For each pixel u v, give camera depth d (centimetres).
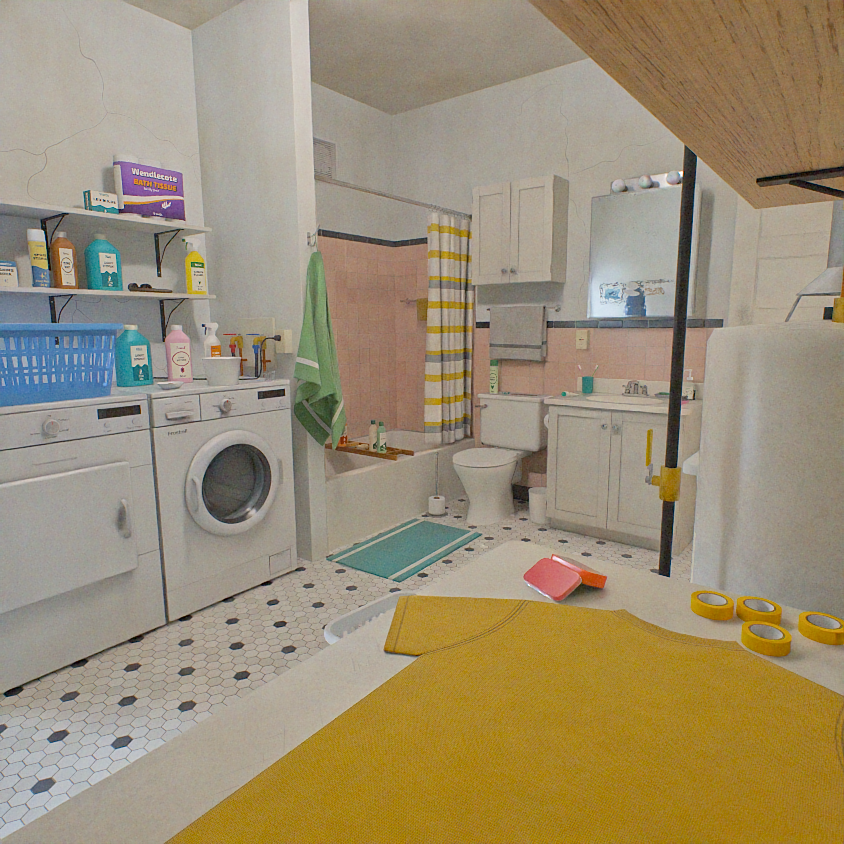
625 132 340.5
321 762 58.2
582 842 49.0
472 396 428.7
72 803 54.0
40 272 248.1
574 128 358.2
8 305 257.9
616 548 325.2
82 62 272.2
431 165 424.8
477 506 366.5
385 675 73.4
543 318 381.7
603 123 347.4
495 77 373.8
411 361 459.5
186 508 245.1
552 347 385.2
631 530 320.8
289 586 280.6
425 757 58.8
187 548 247.2
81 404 208.3
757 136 39.7
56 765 167.0
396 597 212.6
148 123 298.6
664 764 57.7
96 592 218.9
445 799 53.6
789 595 95.7
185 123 314.0
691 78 30.2
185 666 215.0
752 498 99.0
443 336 391.2
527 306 384.9
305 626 243.1
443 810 52.4
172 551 241.9
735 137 39.9
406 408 468.8
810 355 89.6
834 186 54.5
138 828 51.3
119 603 226.2
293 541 293.6
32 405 196.2
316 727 64.0
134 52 290.0
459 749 59.9
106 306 290.6
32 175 260.5
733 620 86.4
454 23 306.6
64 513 204.2
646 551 320.7
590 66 347.6
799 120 36.6
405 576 288.5
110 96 283.1
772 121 36.8
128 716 187.6
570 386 381.2
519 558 109.9
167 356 264.1
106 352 216.1
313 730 63.5
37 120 260.1
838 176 49.1
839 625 81.5
